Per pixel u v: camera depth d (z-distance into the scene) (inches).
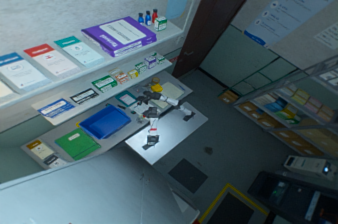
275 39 61.01
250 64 78.47
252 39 66.95
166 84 58.12
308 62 60.23
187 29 44.45
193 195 72.66
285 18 53.36
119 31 23.14
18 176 31.19
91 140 42.28
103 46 21.18
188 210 62.18
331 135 71.40
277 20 55.35
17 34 17.35
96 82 30.90
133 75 35.24
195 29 48.14
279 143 97.99
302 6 48.06
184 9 34.65
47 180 13.68
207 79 108.57
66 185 14.92
